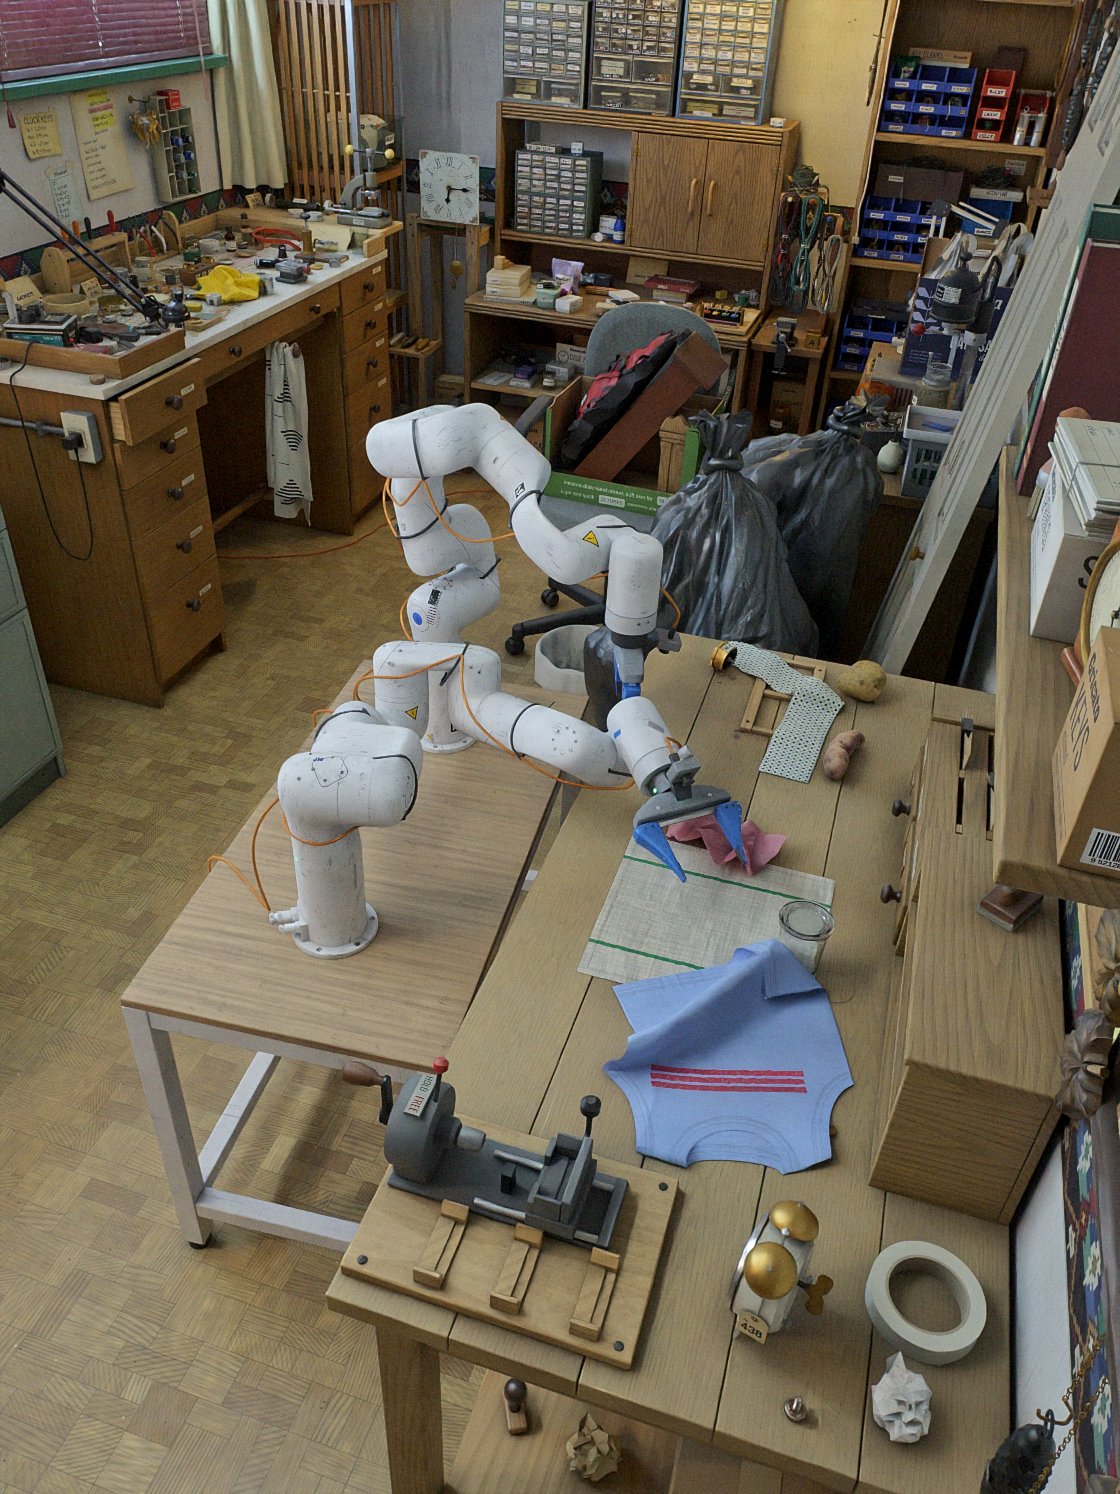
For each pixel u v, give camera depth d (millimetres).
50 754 2857
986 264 3457
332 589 3835
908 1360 1102
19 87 2981
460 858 1852
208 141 3894
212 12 3719
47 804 2867
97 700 3245
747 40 3854
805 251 4062
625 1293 1126
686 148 4071
